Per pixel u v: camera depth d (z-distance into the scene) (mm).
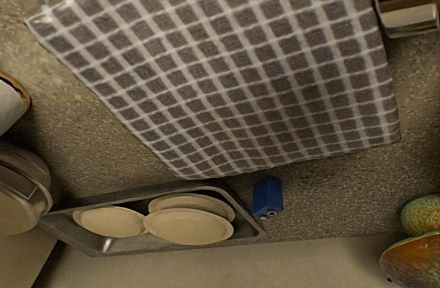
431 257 269
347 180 342
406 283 297
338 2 147
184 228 350
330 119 193
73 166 359
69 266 593
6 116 258
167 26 166
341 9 149
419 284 285
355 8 149
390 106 182
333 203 377
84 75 173
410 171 323
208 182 332
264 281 452
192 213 344
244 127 205
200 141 217
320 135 205
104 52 166
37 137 326
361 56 164
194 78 183
